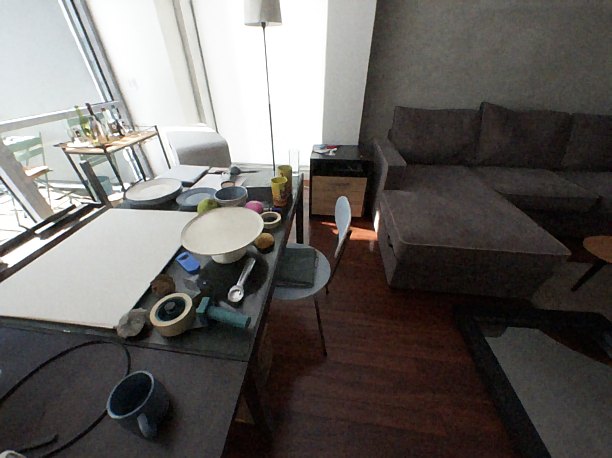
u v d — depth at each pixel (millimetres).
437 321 1461
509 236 1368
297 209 1616
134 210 1104
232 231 791
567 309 1503
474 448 976
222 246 727
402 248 1400
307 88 2654
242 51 2532
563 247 1317
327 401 1122
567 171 2165
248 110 2873
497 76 2118
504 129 2102
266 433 906
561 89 2108
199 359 559
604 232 1976
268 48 2486
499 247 1320
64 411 476
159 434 445
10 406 483
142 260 821
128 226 995
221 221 842
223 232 787
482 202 1673
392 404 1109
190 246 729
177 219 1035
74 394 501
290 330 1425
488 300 1583
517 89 2152
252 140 3080
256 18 1772
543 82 2097
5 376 531
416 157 2255
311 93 2676
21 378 521
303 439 1009
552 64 2018
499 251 1310
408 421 1055
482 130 2166
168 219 1036
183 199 1149
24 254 1511
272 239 889
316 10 2262
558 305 1528
